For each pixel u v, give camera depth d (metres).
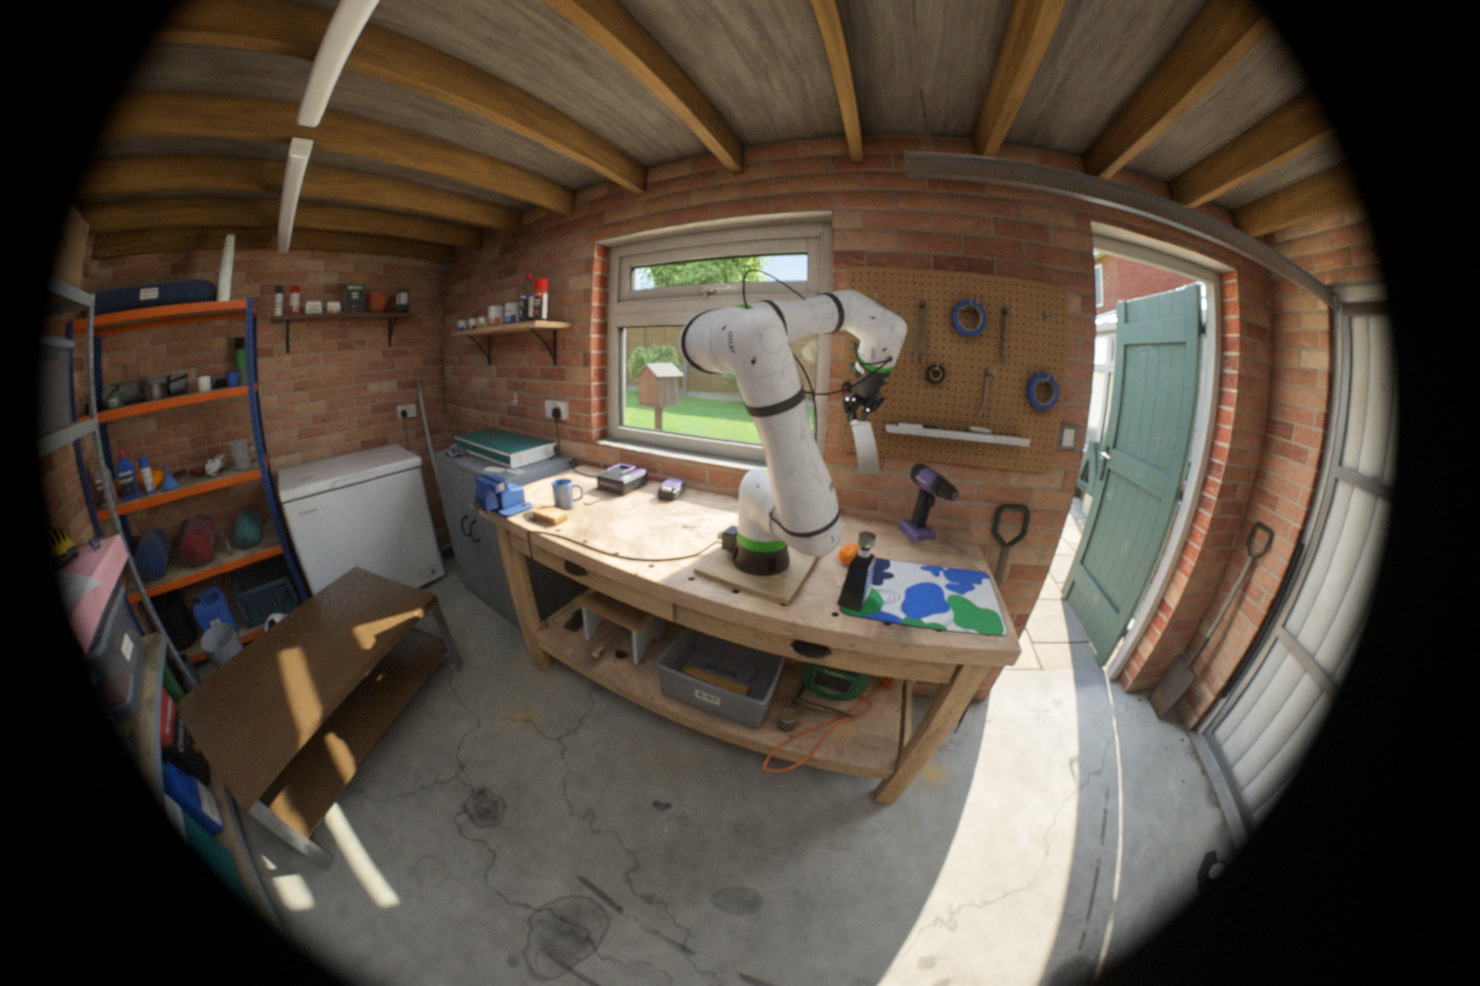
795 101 0.860
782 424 0.592
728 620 0.757
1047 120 0.579
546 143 0.897
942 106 0.723
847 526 1.136
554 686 1.235
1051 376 0.825
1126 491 1.145
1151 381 0.994
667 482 1.391
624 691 1.093
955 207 0.919
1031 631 1.364
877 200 1.025
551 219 1.625
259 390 1.003
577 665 1.189
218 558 0.564
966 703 0.576
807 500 0.633
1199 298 0.581
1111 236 0.721
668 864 0.530
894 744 0.784
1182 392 0.751
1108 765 0.410
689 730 1.098
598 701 1.198
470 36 0.443
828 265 1.234
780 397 0.573
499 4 0.375
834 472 1.229
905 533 0.969
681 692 1.015
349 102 0.455
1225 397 0.495
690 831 0.660
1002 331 0.907
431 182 1.132
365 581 1.056
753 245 1.353
